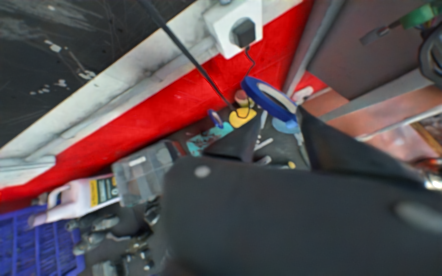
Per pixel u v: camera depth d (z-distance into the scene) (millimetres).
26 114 249
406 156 957
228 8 187
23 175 384
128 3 162
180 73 303
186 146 619
